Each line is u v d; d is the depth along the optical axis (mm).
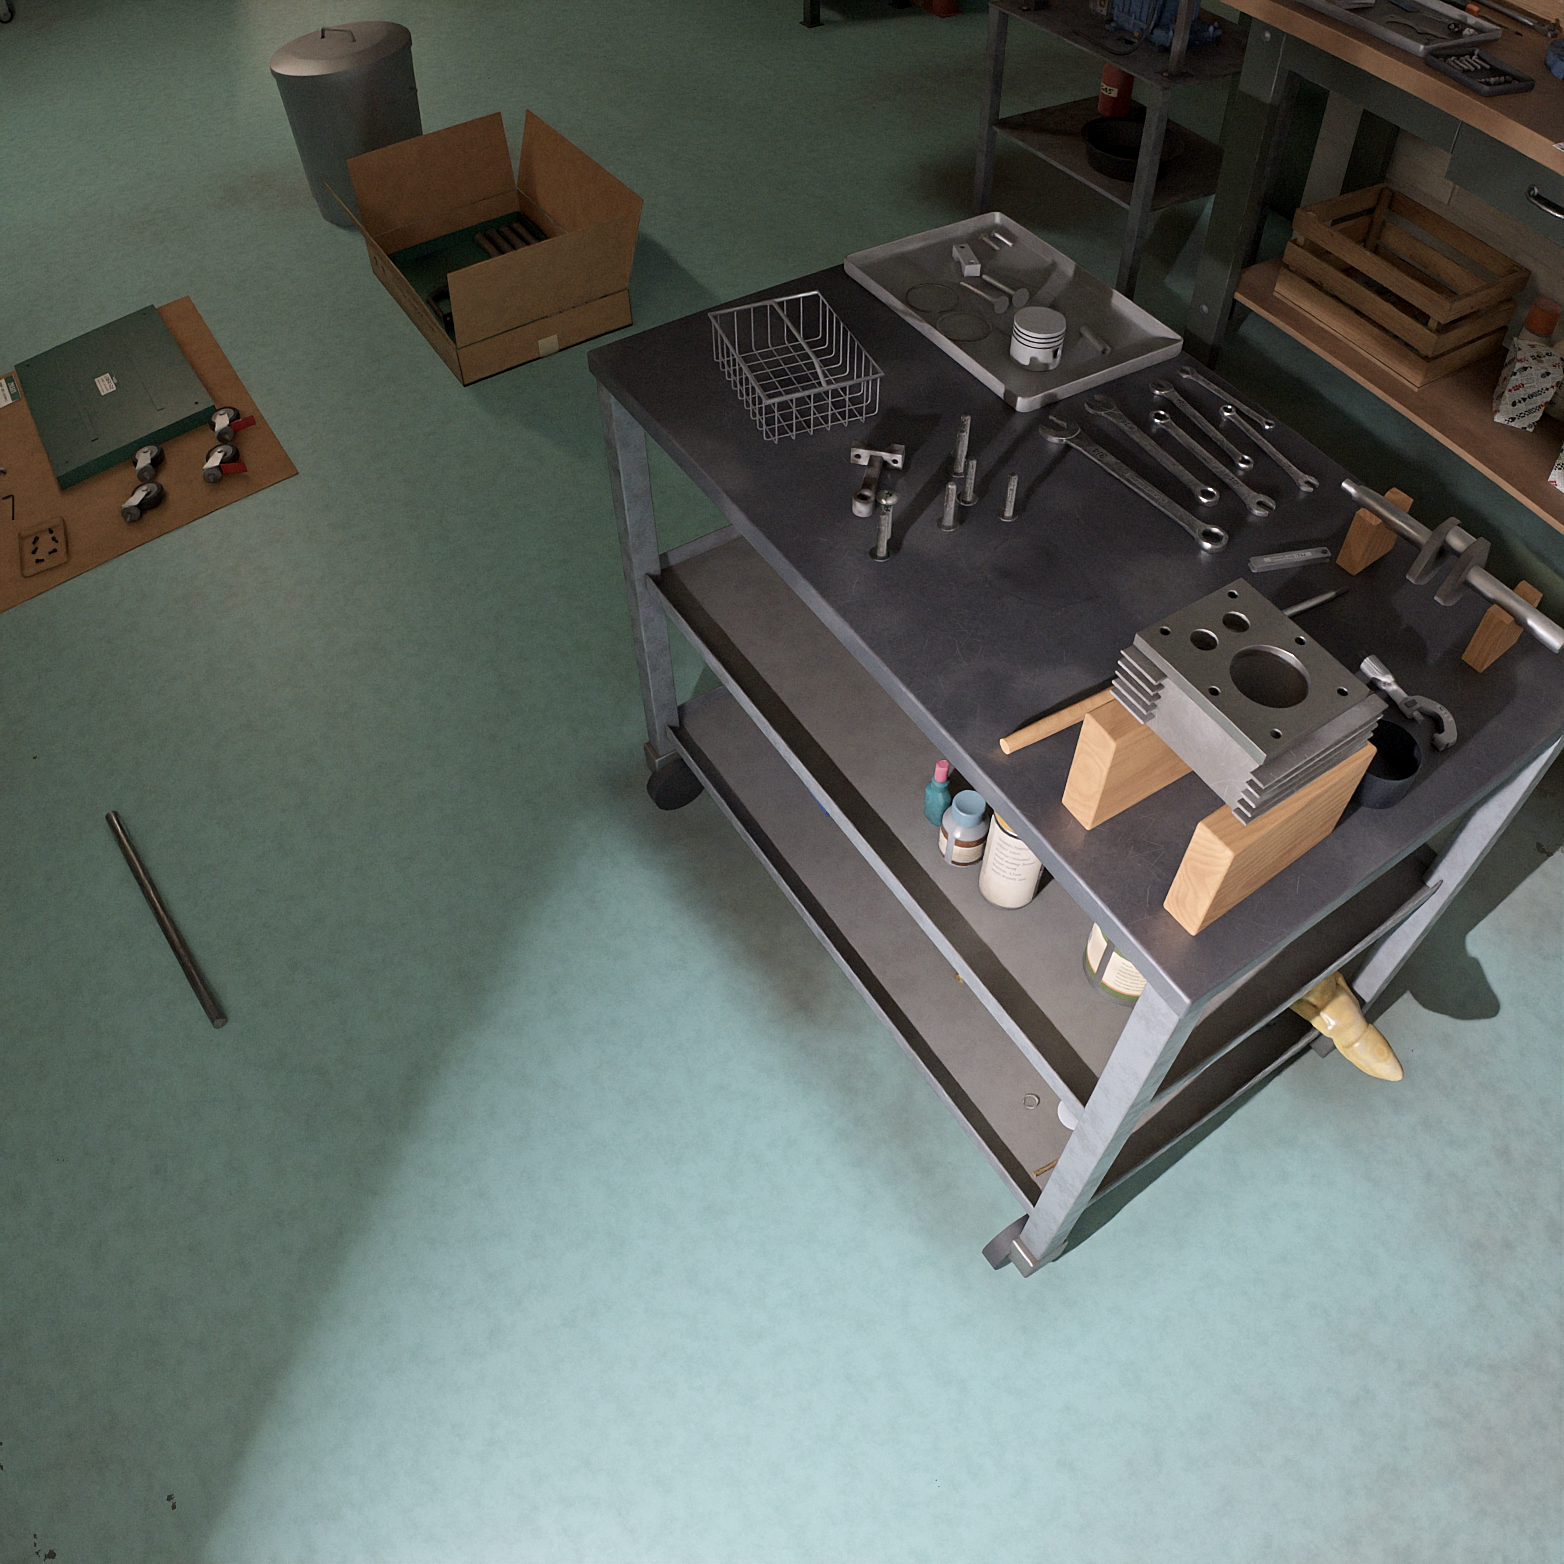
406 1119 1748
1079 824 1018
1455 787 1037
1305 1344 1535
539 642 2308
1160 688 892
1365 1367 1510
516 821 2065
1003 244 1569
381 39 2995
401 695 2234
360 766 2137
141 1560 1359
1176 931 956
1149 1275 1603
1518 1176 1660
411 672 2268
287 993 1869
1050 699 1099
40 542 2512
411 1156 1714
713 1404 1511
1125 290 2913
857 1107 1761
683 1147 1726
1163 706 904
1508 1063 1770
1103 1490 1434
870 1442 1480
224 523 2536
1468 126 1931
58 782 2121
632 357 1419
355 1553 1384
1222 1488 1427
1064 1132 1564
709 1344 1559
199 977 1859
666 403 1363
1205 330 2746
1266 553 1215
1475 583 1101
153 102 4001
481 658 2286
